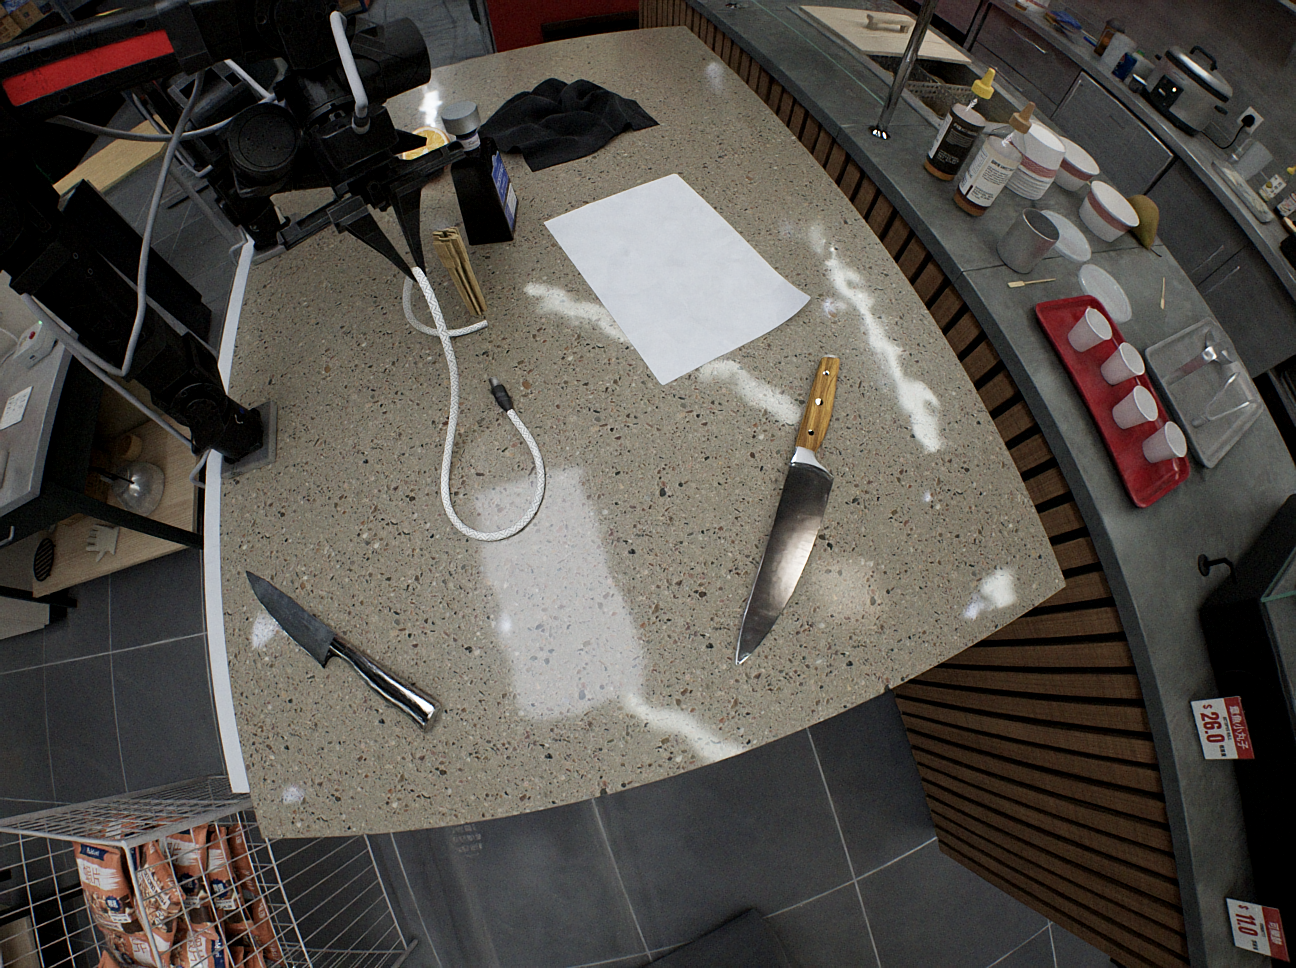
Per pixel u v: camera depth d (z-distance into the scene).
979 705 0.725
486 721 0.373
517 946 0.902
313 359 0.514
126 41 0.135
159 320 0.303
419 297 0.543
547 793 0.350
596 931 0.928
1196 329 0.520
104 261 0.235
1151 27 0.997
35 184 0.158
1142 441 0.450
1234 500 0.416
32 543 1.095
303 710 0.368
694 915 0.945
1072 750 0.501
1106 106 1.115
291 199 0.641
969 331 0.593
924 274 0.645
